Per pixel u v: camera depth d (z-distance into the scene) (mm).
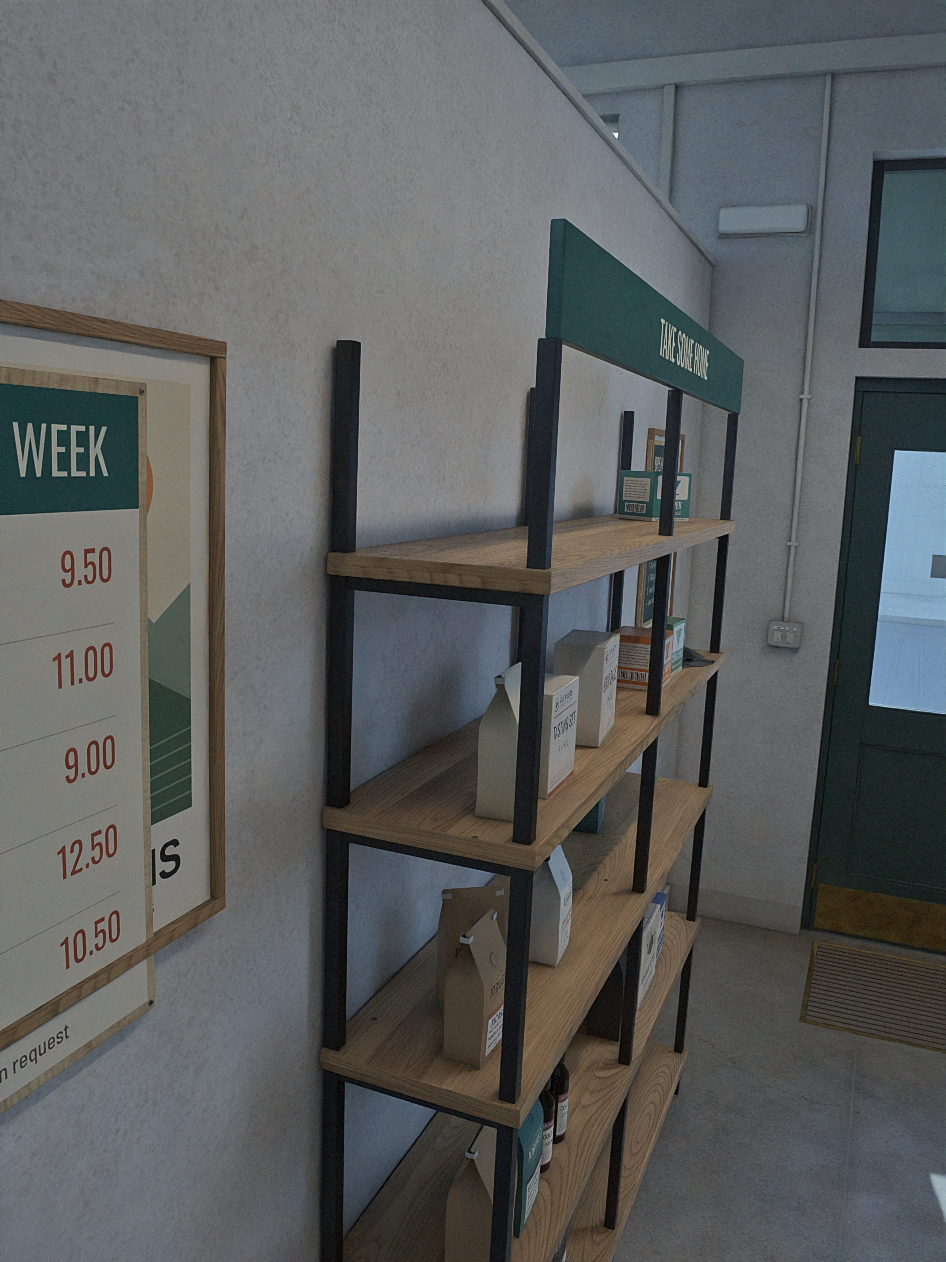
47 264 860
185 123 1002
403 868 1687
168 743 1067
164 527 1026
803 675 3829
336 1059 1448
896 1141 2710
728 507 2628
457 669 1819
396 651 1580
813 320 3625
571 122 2101
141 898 1039
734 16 3604
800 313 3660
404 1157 1818
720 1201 2468
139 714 1010
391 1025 1532
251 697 1221
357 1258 1557
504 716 1370
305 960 1407
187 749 1098
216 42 1030
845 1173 2577
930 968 3705
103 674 956
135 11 918
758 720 3919
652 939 2423
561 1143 1857
